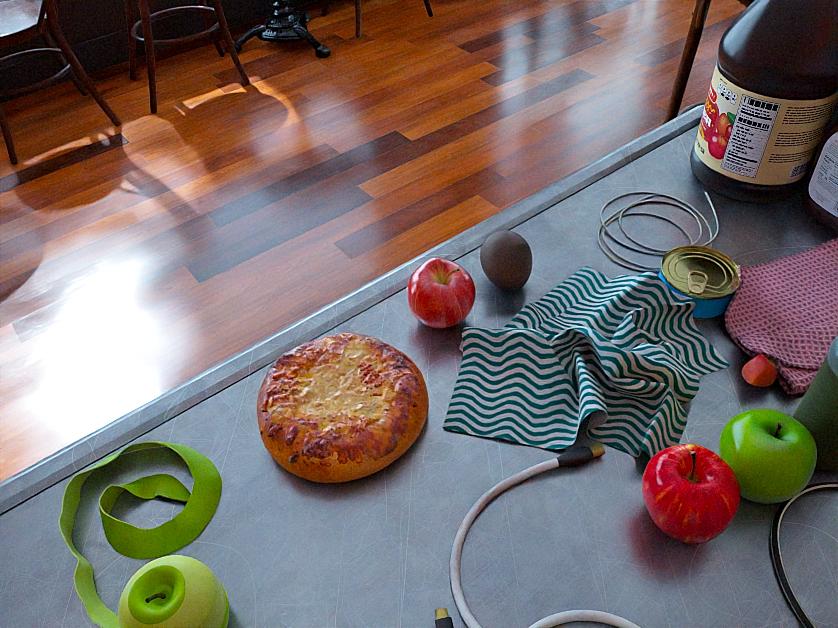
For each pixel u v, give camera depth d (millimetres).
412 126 2631
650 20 3274
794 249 831
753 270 800
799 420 608
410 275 816
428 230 2171
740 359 710
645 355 666
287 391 646
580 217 890
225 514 605
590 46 3085
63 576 568
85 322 1932
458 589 542
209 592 492
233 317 1925
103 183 2435
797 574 547
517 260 759
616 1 3455
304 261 2086
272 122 2694
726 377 694
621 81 2837
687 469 551
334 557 574
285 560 573
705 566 555
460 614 536
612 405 673
